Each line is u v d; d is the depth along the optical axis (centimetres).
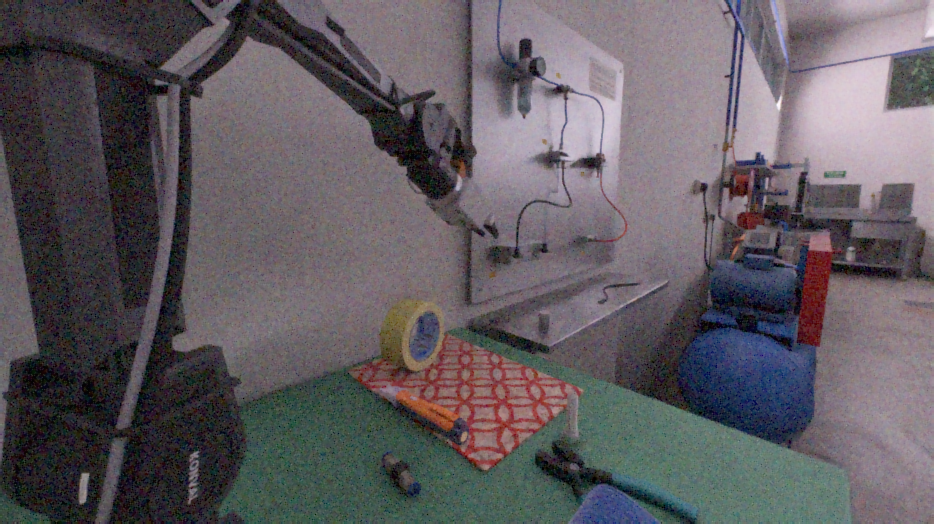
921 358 243.1
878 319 321.1
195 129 44.5
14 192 15.2
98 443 16.3
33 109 14.1
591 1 111.1
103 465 14.9
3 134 14.8
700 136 221.3
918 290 422.9
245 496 34.1
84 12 14.3
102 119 15.0
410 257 70.2
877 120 512.6
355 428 44.1
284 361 54.8
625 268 152.0
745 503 33.5
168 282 15.5
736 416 120.4
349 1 56.9
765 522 31.6
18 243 35.4
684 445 41.3
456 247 79.0
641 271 166.7
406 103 38.1
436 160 49.4
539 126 93.9
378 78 34.6
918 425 171.3
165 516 16.3
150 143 16.7
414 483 33.9
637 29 138.1
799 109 568.2
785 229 282.0
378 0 60.4
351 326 62.4
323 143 56.0
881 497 130.0
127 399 14.5
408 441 41.8
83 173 14.7
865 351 253.9
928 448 155.6
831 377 216.9
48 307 15.5
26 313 36.2
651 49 150.3
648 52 148.3
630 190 148.0
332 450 40.3
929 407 186.1
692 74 196.7
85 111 14.5
